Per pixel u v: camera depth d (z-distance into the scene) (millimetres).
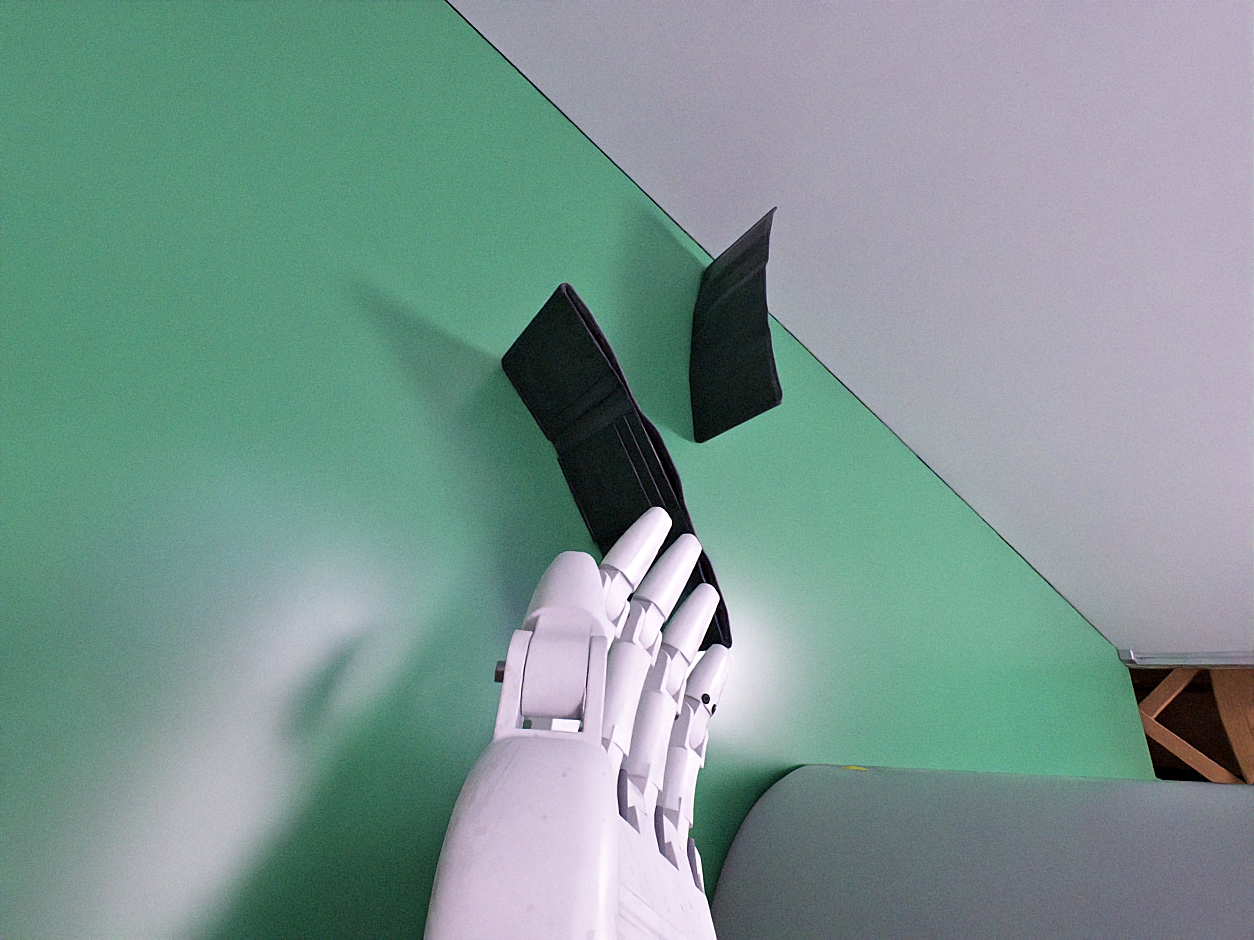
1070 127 334
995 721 532
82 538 180
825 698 386
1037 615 695
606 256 395
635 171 440
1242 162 324
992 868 197
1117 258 388
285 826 188
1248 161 323
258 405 224
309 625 211
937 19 311
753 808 313
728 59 357
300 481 225
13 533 170
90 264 205
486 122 363
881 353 518
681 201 450
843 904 223
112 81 230
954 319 466
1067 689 676
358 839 199
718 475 393
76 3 231
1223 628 730
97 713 169
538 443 305
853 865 234
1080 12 292
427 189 314
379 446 249
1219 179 334
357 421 247
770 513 416
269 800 187
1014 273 418
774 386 329
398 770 213
